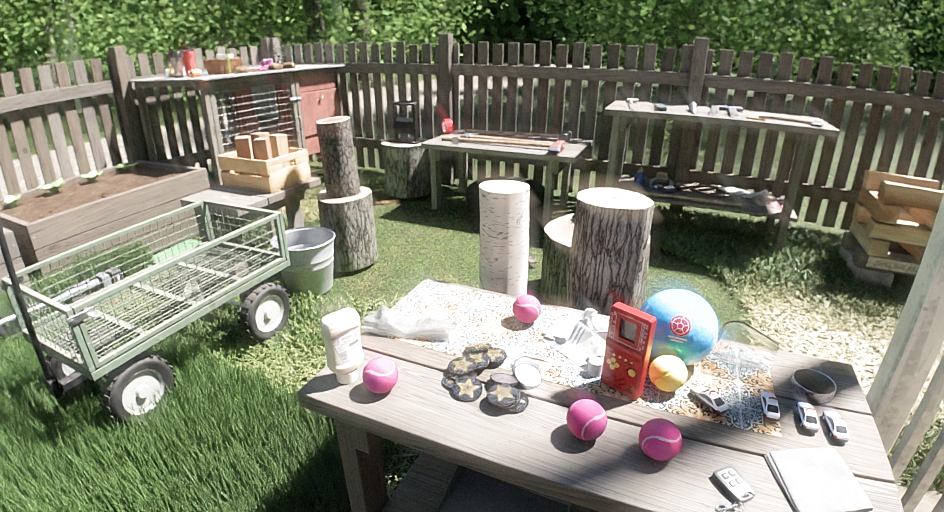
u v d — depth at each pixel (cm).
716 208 284.8
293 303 220.1
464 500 110.9
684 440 78.2
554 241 217.0
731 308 230.3
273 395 163.6
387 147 369.9
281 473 129.3
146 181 291.5
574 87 350.6
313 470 130.1
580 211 120.4
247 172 250.1
